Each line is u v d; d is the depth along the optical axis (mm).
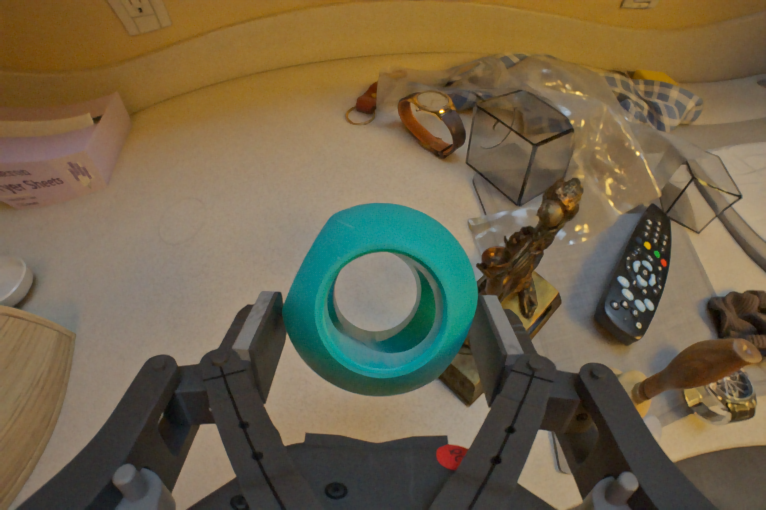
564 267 339
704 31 500
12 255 348
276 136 431
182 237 359
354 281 336
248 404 76
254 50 471
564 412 94
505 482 59
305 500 53
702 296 320
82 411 258
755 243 350
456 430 273
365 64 513
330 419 277
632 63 545
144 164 419
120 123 428
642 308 283
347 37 488
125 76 422
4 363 224
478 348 132
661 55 528
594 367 93
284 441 266
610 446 71
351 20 462
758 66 588
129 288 328
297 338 121
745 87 581
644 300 288
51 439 245
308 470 68
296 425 273
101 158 382
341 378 118
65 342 278
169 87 476
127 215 376
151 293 327
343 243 115
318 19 450
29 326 243
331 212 373
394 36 499
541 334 307
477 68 446
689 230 374
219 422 70
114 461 58
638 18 480
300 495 54
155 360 90
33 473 233
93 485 53
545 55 469
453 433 272
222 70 485
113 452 59
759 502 926
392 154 414
